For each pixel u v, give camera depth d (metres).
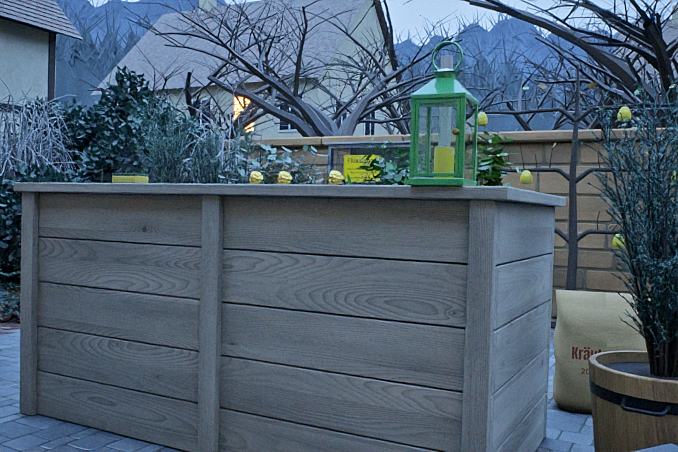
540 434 2.090
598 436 1.726
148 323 2.005
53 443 1.976
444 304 1.579
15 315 3.983
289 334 1.777
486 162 1.889
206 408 1.877
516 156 4.832
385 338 1.650
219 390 1.881
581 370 2.422
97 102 6.115
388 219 1.643
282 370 1.789
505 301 1.614
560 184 4.692
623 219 1.717
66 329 2.170
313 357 1.744
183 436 1.948
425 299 1.601
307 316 1.751
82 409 2.140
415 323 1.625
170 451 1.950
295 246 1.766
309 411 1.752
